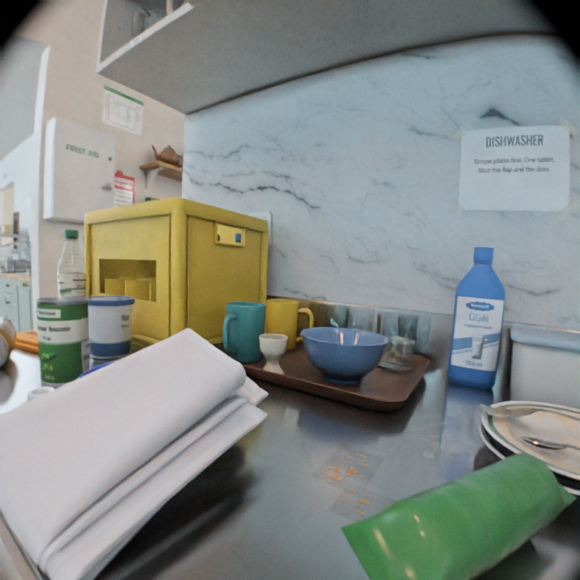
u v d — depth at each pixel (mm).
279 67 786
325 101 787
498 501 178
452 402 484
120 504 196
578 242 533
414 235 700
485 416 353
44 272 1695
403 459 325
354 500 261
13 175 4360
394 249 726
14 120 3359
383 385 531
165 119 2247
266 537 218
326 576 189
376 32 630
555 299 563
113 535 174
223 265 719
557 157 537
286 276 889
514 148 578
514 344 471
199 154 1038
